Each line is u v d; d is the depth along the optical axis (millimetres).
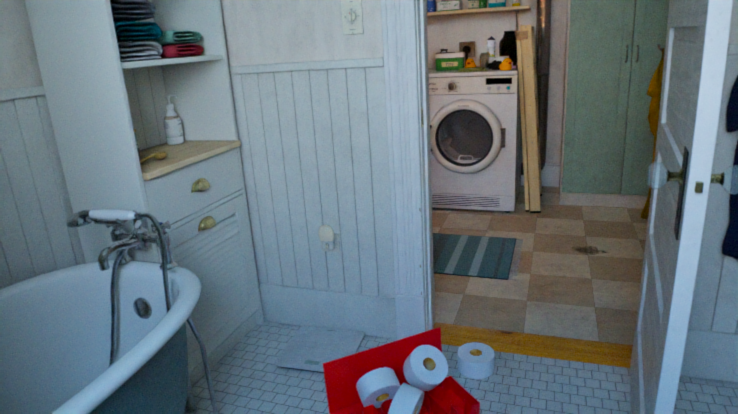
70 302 1553
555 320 2220
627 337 2056
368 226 2051
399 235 2013
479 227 3363
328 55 1899
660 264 1281
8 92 1502
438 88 3458
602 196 3581
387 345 1758
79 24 1485
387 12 1763
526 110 3362
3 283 1531
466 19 3989
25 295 1465
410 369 1704
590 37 3288
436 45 4128
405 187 1938
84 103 1571
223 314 2064
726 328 1706
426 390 1731
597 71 3336
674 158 1122
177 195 1763
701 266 1674
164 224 1493
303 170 2072
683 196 939
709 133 859
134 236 1508
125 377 1035
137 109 1978
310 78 1939
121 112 1531
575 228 3237
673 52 1357
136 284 1555
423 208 1961
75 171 1675
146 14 1678
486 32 3970
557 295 2430
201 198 1887
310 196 2099
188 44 1880
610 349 1979
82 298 1570
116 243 1444
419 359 1726
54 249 1696
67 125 1624
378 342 2148
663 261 1224
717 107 843
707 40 820
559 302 2366
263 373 1987
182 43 1937
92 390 972
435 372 1713
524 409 1701
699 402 1662
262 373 1988
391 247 2046
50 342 1525
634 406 1524
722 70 824
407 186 1938
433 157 3626
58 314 1535
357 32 1829
